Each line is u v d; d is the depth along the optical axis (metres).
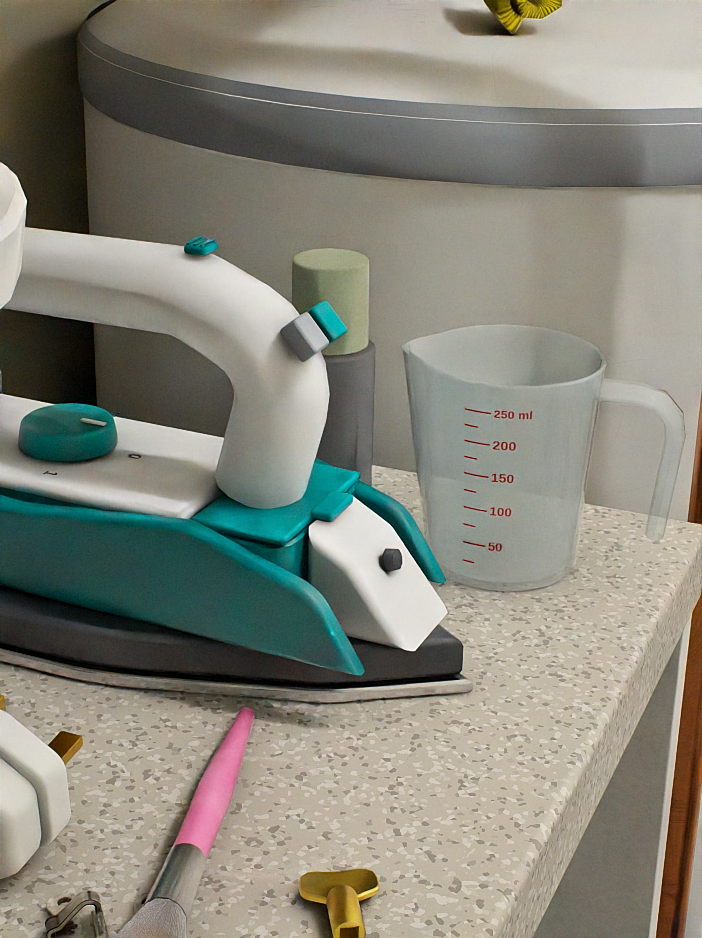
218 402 0.886
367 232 0.805
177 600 0.610
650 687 0.685
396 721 0.605
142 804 0.556
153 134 0.860
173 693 0.620
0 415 0.687
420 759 0.584
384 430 0.841
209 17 0.896
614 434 0.832
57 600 0.635
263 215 0.827
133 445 0.661
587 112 0.769
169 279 0.597
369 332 0.824
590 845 0.828
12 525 0.630
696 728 0.843
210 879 0.521
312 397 0.599
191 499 0.617
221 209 0.842
